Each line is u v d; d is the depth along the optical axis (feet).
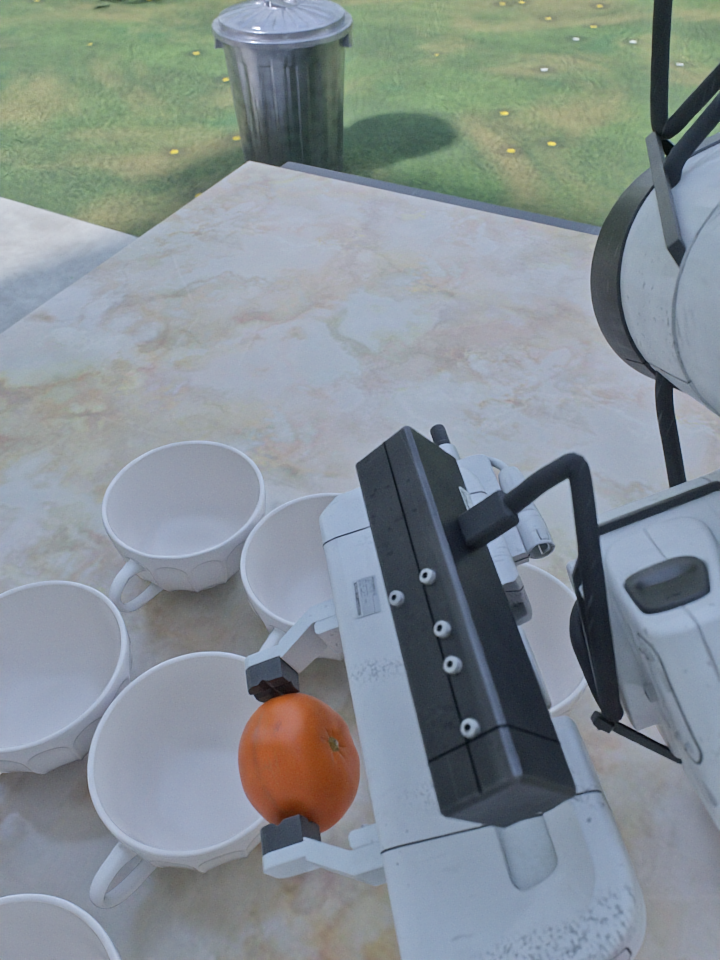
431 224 3.286
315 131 9.227
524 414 2.404
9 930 1.272
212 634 1.857
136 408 2.461
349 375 2.560
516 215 3.348
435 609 0.719
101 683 1.725
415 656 0.712
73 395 2.514
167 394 2.508
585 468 0.727
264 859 0.876
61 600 1.701
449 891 0.759
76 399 2.499
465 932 0.733
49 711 1.686
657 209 0.914
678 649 0.621
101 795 1.370
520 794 0.619
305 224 3.307
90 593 1.660
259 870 1.479
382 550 0.800
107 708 1.504
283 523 1.841
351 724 1.687
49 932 1.290
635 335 0.967
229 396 2.495
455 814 0.626
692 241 0.787
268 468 2.256
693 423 2.359
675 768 1.604
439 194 3.505
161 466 1.995
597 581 0.724
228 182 3.613
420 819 0.809
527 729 0.648
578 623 0.999
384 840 0.812
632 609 0.689
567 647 1.657
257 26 8.400
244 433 2.367
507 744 0.614
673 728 0.705
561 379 2.524
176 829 1.498
